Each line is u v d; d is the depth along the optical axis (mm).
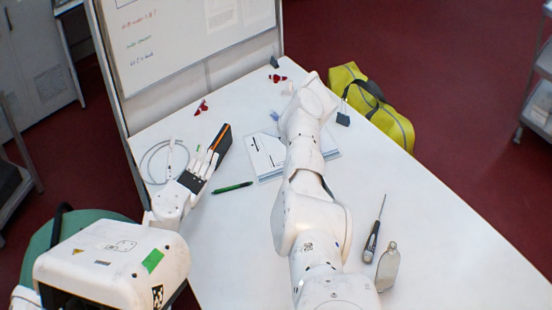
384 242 964
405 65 3058
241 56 1546
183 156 1249
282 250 575
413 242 955
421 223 994
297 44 3400
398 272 900
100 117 2859
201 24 1348
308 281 427
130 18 1166
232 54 1514
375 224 981
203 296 895
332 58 3189
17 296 416
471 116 2550
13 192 2108
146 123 1393
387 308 838
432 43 3315
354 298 388
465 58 3116
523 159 2215
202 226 1043
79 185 2339
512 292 817
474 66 3021
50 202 2248
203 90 1499
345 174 1141
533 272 843
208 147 1271
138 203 2197
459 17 3720
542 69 1976
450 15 3752
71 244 292
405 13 3787
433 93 2764
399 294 859
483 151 2295
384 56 3173
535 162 2186
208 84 1499
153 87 1349
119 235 320
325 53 3255
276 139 1273
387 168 1146
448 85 2831
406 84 2862
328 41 3407
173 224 861
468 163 2231
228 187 1124
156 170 1212
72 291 258
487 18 3722
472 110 2597
